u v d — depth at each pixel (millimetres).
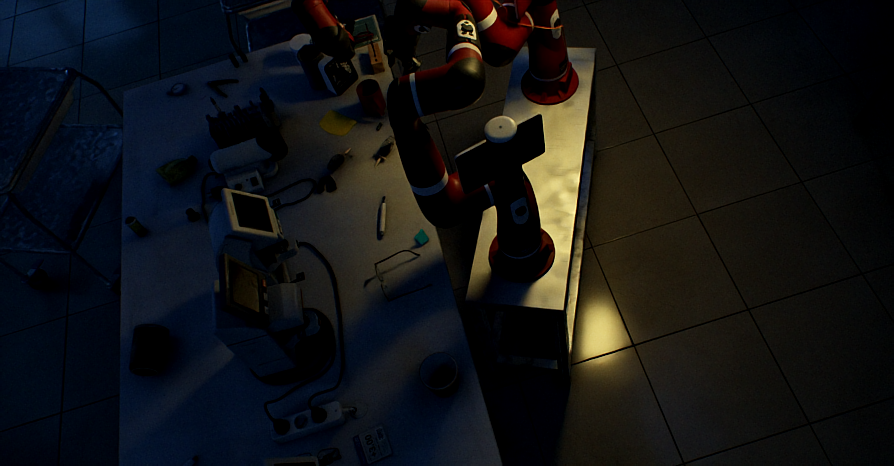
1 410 3008
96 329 3148
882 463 2396
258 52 2788
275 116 2521
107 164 3132
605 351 2744
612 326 2793
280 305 1864
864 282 2733
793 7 3516
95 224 3464
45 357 3112
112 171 3096
